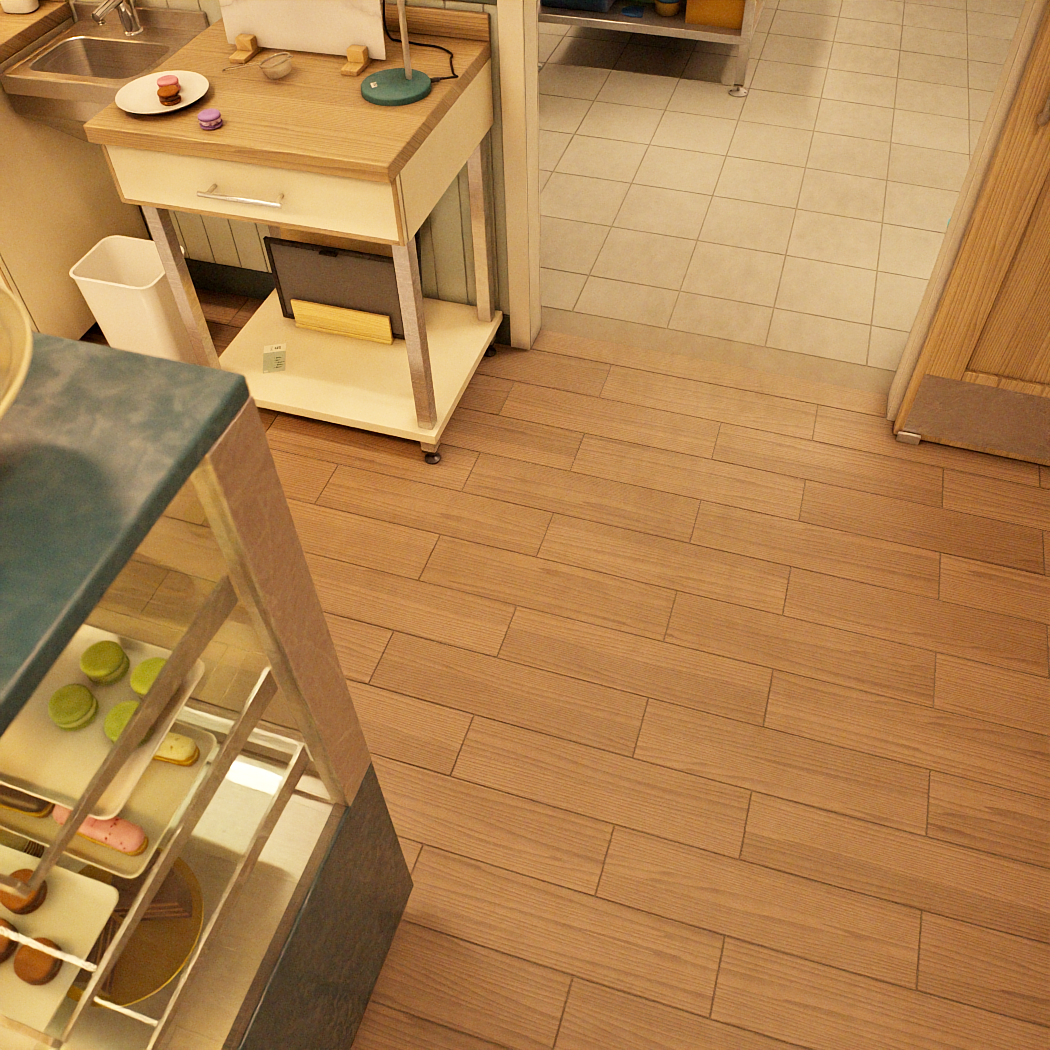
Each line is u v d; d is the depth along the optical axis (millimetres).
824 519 2344
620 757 1939
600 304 2926
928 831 1821
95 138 1914
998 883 1750
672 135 3619
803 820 1843
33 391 755
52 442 716
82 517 665
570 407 2624
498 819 1858
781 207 3274
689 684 2048
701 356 2760
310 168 1811
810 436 2535
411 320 2128
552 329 2853
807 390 2654
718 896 1750
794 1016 1611
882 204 3282
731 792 1884
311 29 2028
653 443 2527
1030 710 1986
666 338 2816
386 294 2505
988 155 1963
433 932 1718
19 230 2396
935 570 2235
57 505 673
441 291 2730
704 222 3218
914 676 2048
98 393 751
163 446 710
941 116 3708
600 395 2654
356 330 2617
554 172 3449
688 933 1708
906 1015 1605
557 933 1713
